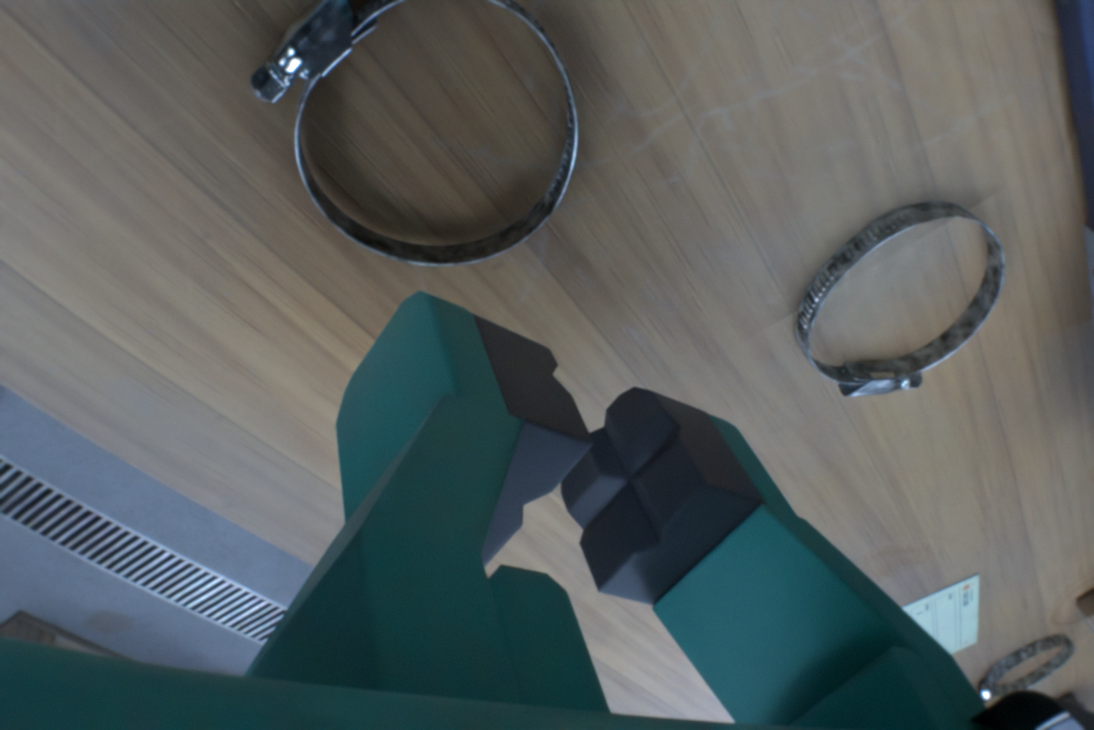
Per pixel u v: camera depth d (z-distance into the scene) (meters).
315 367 0.223
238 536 1.565
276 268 0.200
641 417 0.085
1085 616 0.446
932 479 0.327
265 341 0.214
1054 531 0.387
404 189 0.192
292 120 0.175
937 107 0.206
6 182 0.170
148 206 0.182
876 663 0.069
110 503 1.436
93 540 1.494
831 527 0.336
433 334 0.066
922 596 0.400
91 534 1.498
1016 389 0.297
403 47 0.170
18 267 0.184
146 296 0.198
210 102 0.169
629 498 0.084
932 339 0.268
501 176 0.195
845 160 0.212
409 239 0.202
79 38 0.154
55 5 0.148
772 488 0.084
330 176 0.186
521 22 0.171
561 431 0.065
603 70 0.182
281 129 0.176
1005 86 0.205
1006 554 0.390
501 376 0.066
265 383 0.224
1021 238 0.244
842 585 0.075
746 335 0.249
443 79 0.176
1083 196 0.237
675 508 0.077
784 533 0.078
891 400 0.286
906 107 0.204
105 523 1.490
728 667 0.082
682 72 0.186
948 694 0.068
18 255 0.182
